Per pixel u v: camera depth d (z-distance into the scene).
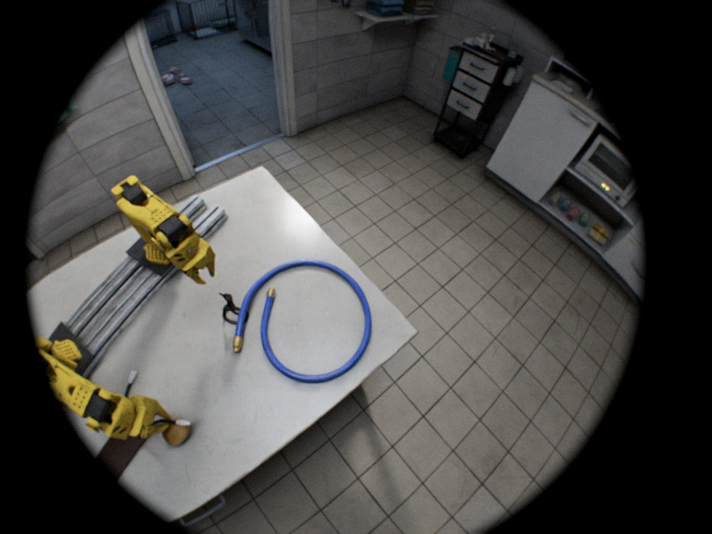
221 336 0.612
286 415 0.532
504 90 1.899
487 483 1.072
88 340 0.543
